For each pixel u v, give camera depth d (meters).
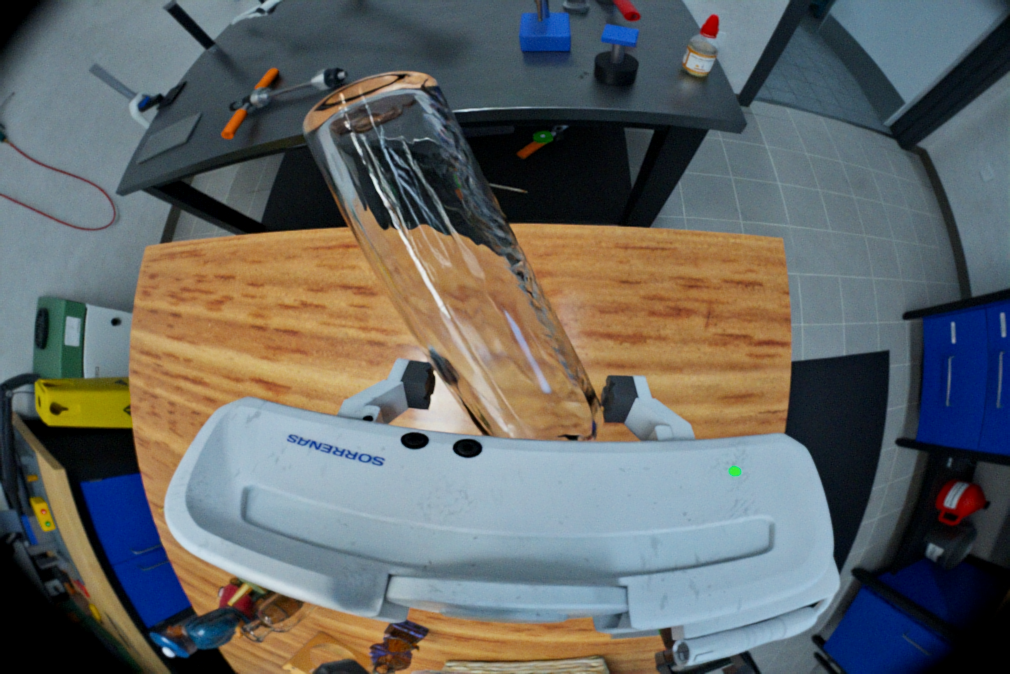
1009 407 0.434
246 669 0.270
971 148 0.825
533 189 1.044
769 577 0.059
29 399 0.482
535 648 0.320
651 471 0.100
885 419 1.017
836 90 1.357
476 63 0.470
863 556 0.857
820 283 1.166
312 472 0.087
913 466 0.941
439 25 0.504
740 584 0.059
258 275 0.466
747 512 0.083
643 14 0.486
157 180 0.514
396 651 0.262
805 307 1.154
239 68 0.548
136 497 0.569
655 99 0.436
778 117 1.324
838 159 1.266
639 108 0.434
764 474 0.096
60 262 0.710
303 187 1.110
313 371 0.432
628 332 0.419
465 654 0.320
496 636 0.331
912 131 1.115
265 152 0.555
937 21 0.518
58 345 0.519
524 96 0.448
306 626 0.333
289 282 0.459
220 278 0.472
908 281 1.129
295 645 0.315
